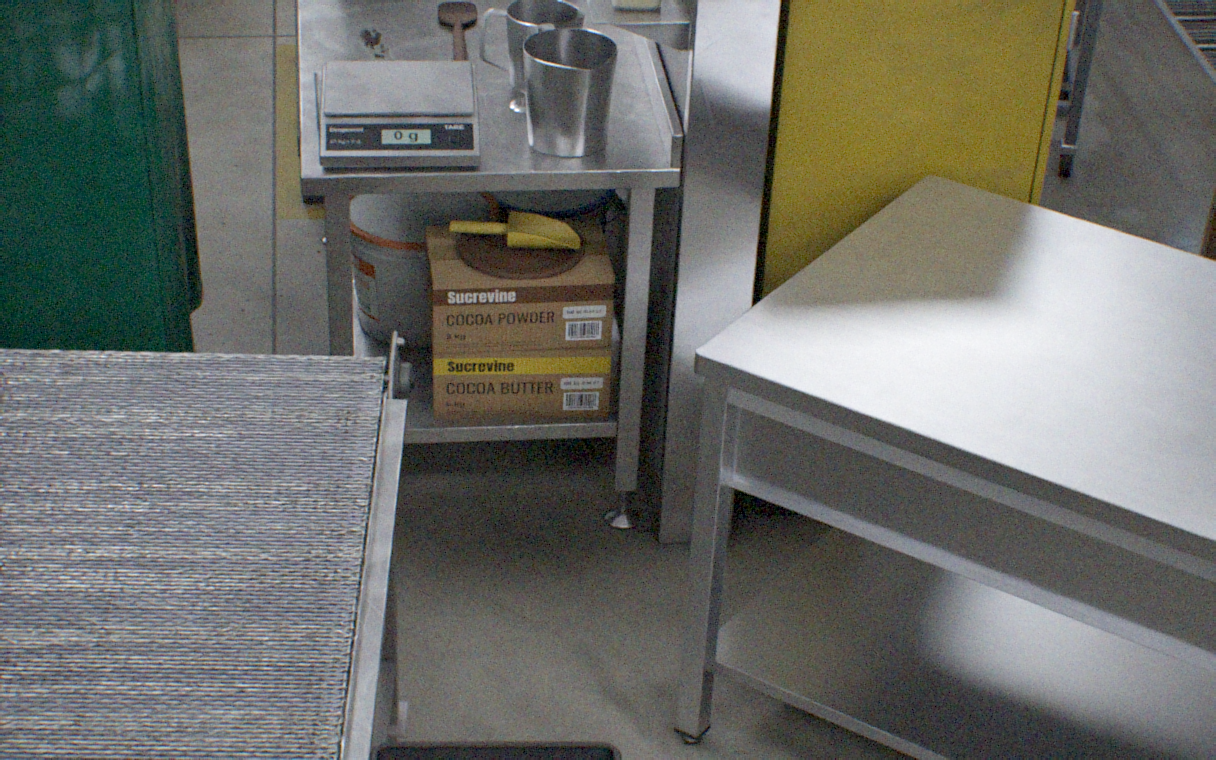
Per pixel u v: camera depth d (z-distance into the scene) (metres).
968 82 3.910
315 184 3.857
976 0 3.817
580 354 4.196
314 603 2.893
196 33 6.129
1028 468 3.228
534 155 3.933
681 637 4.160
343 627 2.858
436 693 4.015
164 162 3.925
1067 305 3.588
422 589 4.248
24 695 2.737
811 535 4.420
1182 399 3.383
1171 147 5.776
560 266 4.109
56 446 3.149
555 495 4.499
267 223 5.323
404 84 3.980
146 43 3.758
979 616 3.956
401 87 3.970
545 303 4.126
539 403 4.256
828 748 3.933
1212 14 6.470
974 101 3.934
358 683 2.783
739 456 3.572
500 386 4.227
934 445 3.286
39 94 3.717
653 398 4.406
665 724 3.969
